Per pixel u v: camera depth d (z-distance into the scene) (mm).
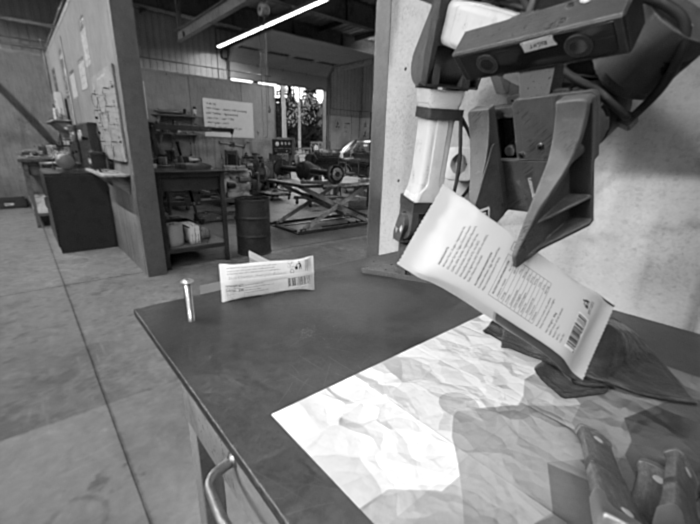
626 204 591
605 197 611
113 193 3958
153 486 1320
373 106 954
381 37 895
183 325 536
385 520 262
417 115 641
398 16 852
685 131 524
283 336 512
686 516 219
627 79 299
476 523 261
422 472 301
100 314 2615
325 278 741
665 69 284
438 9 524
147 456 1445
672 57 276
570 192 302
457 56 312
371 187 1012
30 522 1185
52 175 3768
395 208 963
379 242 1031
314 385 409
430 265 288
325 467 304
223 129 7076
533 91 294
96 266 3609
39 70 6551
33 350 2149
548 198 277
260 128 9380
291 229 5231
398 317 579
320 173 5055
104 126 3556
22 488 1299
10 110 6442
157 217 3278
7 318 2522
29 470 1371
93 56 3480
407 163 908
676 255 556
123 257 3911
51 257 3849
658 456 324
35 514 1211
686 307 558
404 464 309
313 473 299
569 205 290
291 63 14708
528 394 402
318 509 269
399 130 908
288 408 371
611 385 407
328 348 485
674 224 551
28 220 5563
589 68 359
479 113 313
